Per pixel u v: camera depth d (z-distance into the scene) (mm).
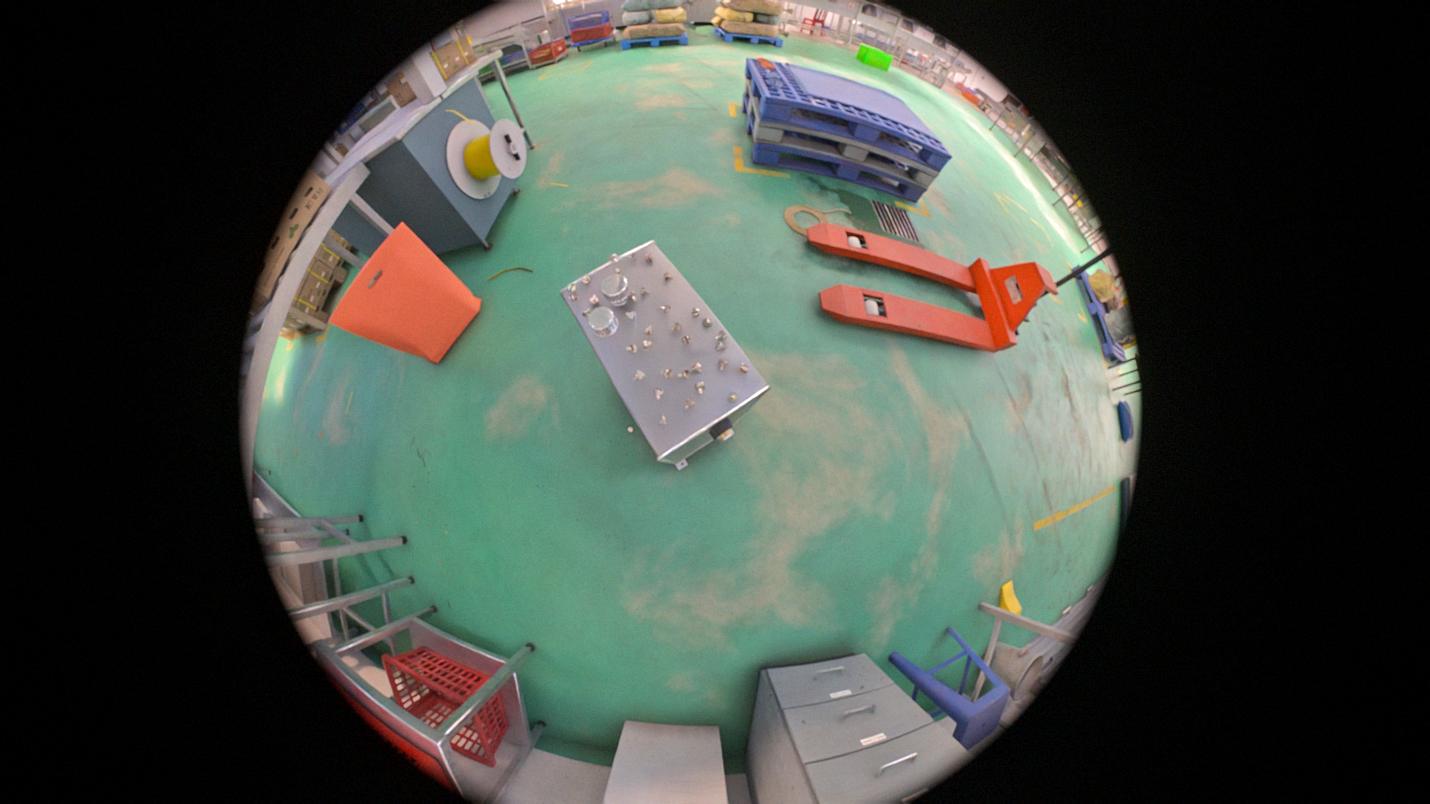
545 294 1104
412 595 804
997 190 1519
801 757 335
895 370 1027
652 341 467
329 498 877
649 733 665
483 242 1131
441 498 914
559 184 1281
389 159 475
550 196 1259
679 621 834
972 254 1218
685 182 1257
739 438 972
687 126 1420
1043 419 974
